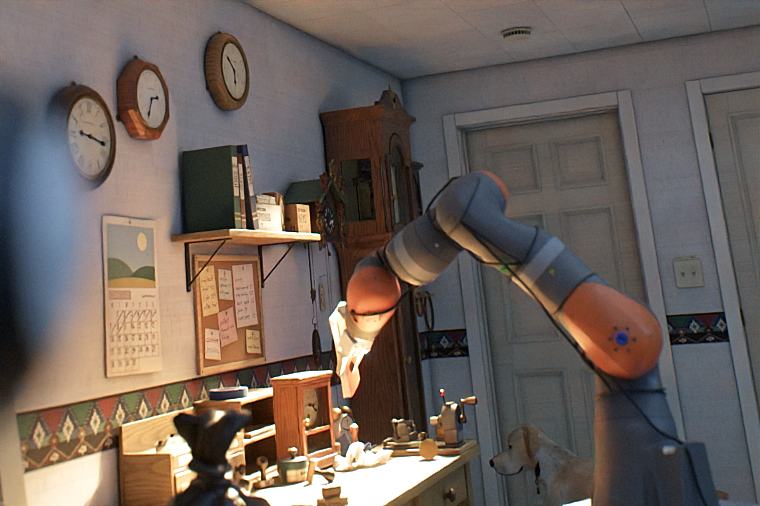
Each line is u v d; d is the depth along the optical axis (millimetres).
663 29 4923
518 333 5230
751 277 4784
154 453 2690
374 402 4174
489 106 5402
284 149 4053
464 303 5234
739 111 4946
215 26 3686
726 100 4977
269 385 3599
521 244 2397
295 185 4025
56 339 313
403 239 2582
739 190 4877
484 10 4325
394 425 3293
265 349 3586
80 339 2675
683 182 4975
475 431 5102
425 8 4222
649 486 2202
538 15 4481
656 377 2349
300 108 4270
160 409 2958
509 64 5407
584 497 4013
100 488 2647
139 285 2954
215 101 3572
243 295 3509
